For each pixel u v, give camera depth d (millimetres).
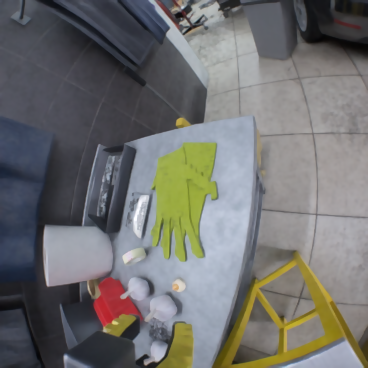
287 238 769
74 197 489
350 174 584
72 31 355
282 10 530
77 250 312
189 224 250
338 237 567
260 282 690
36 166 262
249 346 644
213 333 174
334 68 661
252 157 215
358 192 534
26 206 254
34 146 257
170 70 931
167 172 310
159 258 282
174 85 982
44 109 363
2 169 199
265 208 904
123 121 664
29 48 247
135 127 730
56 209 428
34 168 258
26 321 184
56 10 220
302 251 688
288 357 134
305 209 740
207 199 248
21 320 162
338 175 637
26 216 250
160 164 334
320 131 743
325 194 675
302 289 613
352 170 578
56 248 269
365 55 443
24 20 176
